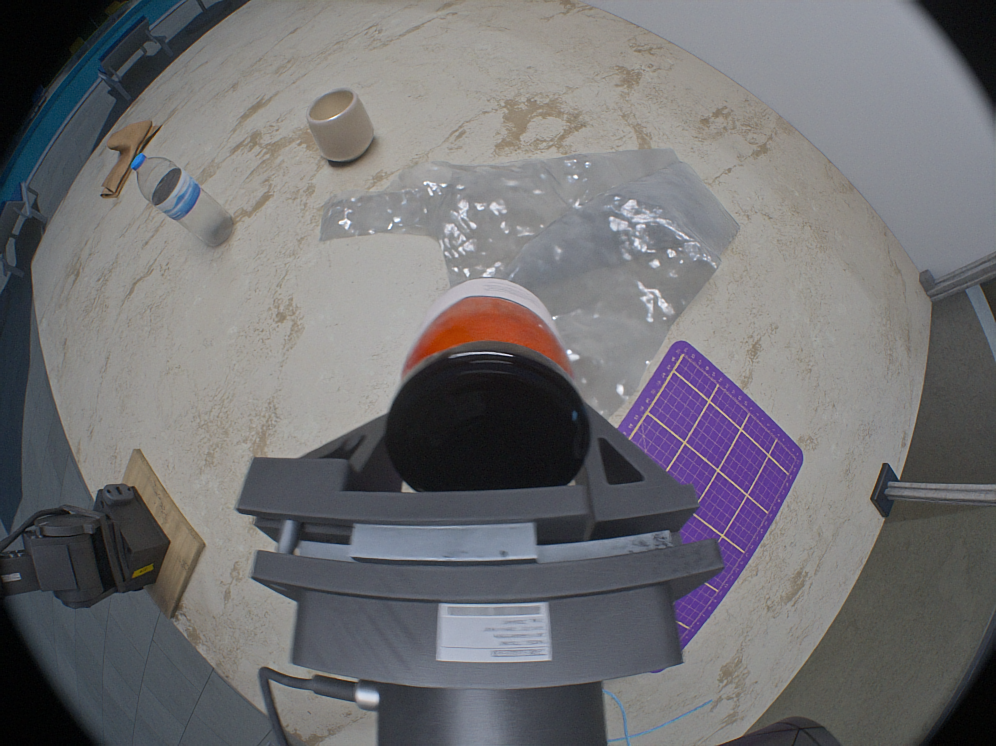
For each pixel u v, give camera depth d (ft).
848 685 2.250
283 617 1.003
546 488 0.263
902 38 0.430
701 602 1.048
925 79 0.489
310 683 0.243
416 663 0.188
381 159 1.257
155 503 0.987
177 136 1.299
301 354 1.141
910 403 1.194
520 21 1.433
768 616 1.045
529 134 1.289
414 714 0.175
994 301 1.911
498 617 0.210
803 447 1.145
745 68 1.305
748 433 1.137
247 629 0.981
